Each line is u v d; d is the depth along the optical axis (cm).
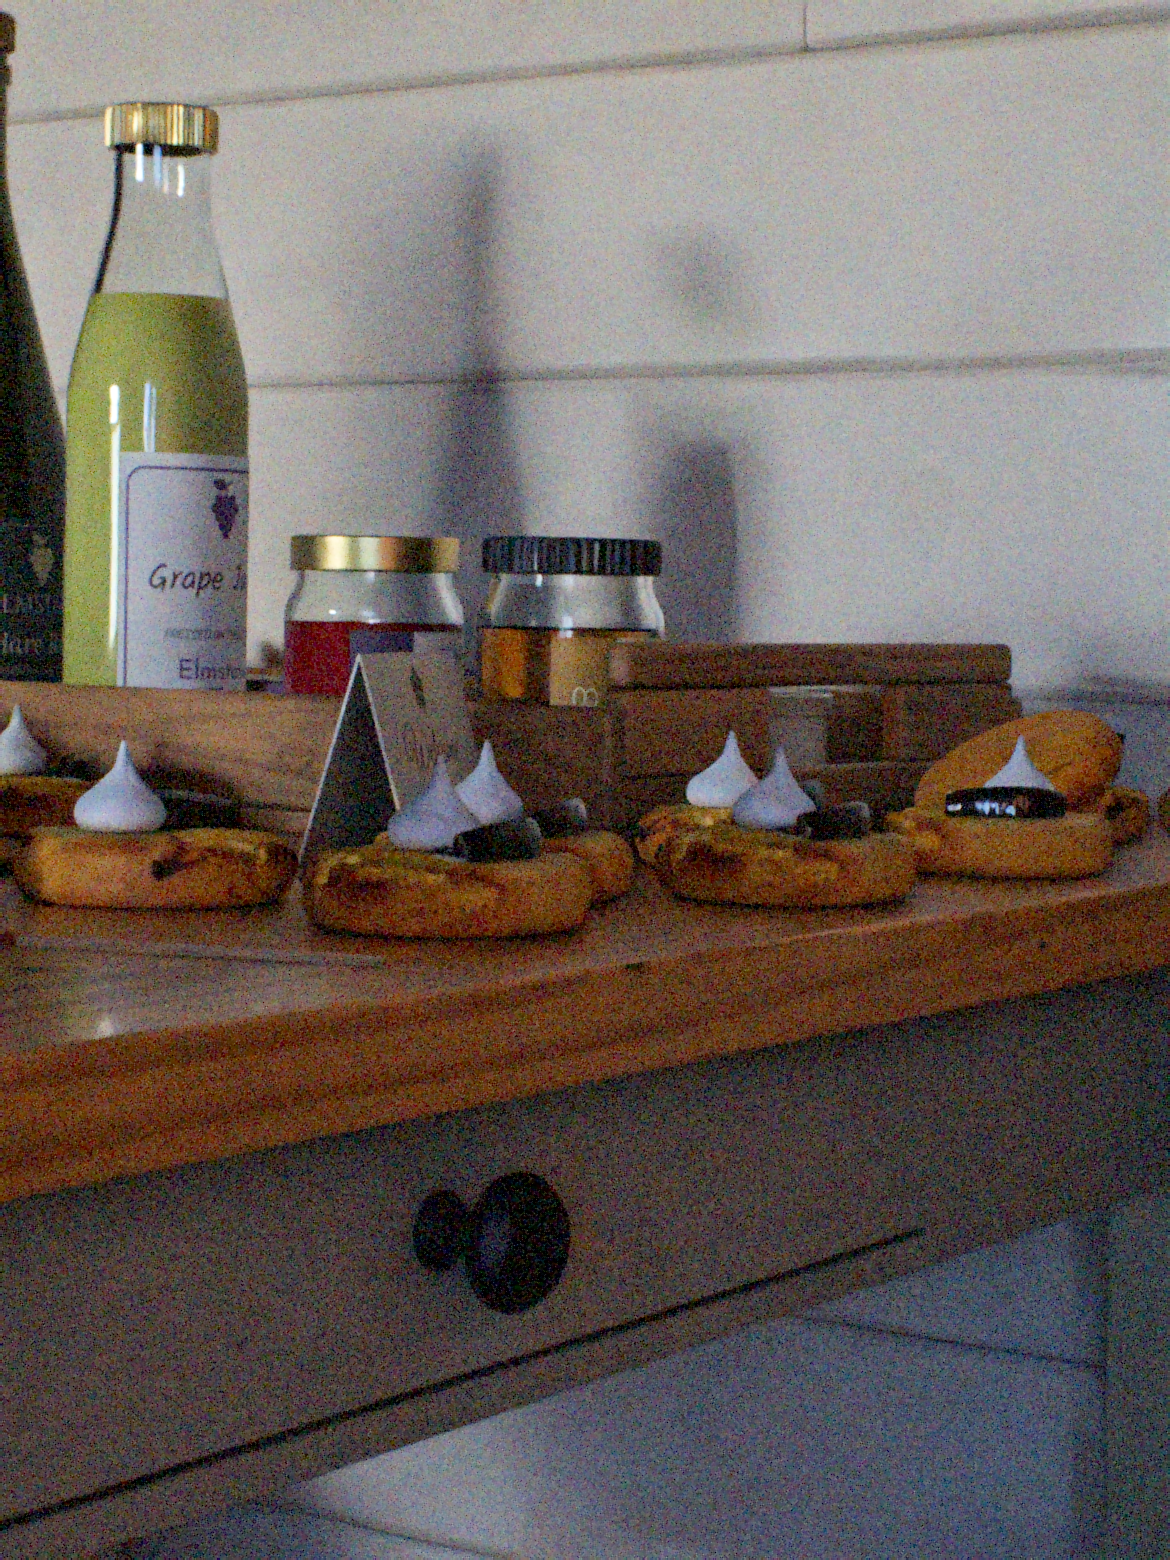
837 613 141.2
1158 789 132.7
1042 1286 136.6
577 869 81.6
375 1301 76.1
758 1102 90.6
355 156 155.3
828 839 90.7
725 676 111.9
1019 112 135.2
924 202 138.0
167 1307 69.9
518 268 150.2
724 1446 146.0
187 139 123.5
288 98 158.2
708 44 143.9
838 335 140.7
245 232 159.4
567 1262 82.9
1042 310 135.1
